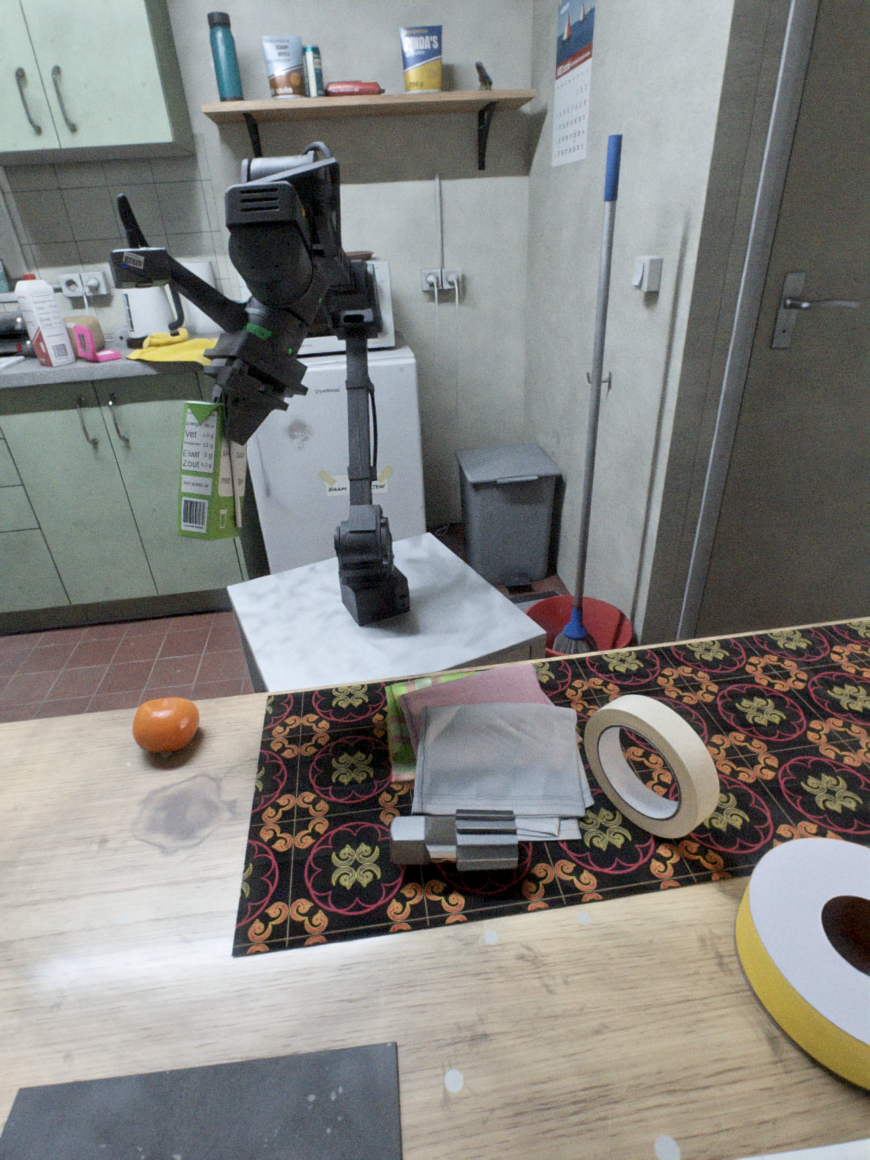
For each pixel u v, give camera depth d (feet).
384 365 5.909
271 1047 1.230
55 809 1.784
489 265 7.406
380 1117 1.115
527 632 3.262
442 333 7.733
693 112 3.718
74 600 6.822
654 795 1.637
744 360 4.235
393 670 3.048
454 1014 1.264
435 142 6.715
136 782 1.859
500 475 6.718
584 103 5.254
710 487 4.696
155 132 5.517
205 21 5.980
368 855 1.594
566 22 5.433
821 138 3.653
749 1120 1.087
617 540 5.657
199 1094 1.159
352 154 6.676
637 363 4.854
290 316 1.728
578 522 6.663
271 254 1.527
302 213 1.573
